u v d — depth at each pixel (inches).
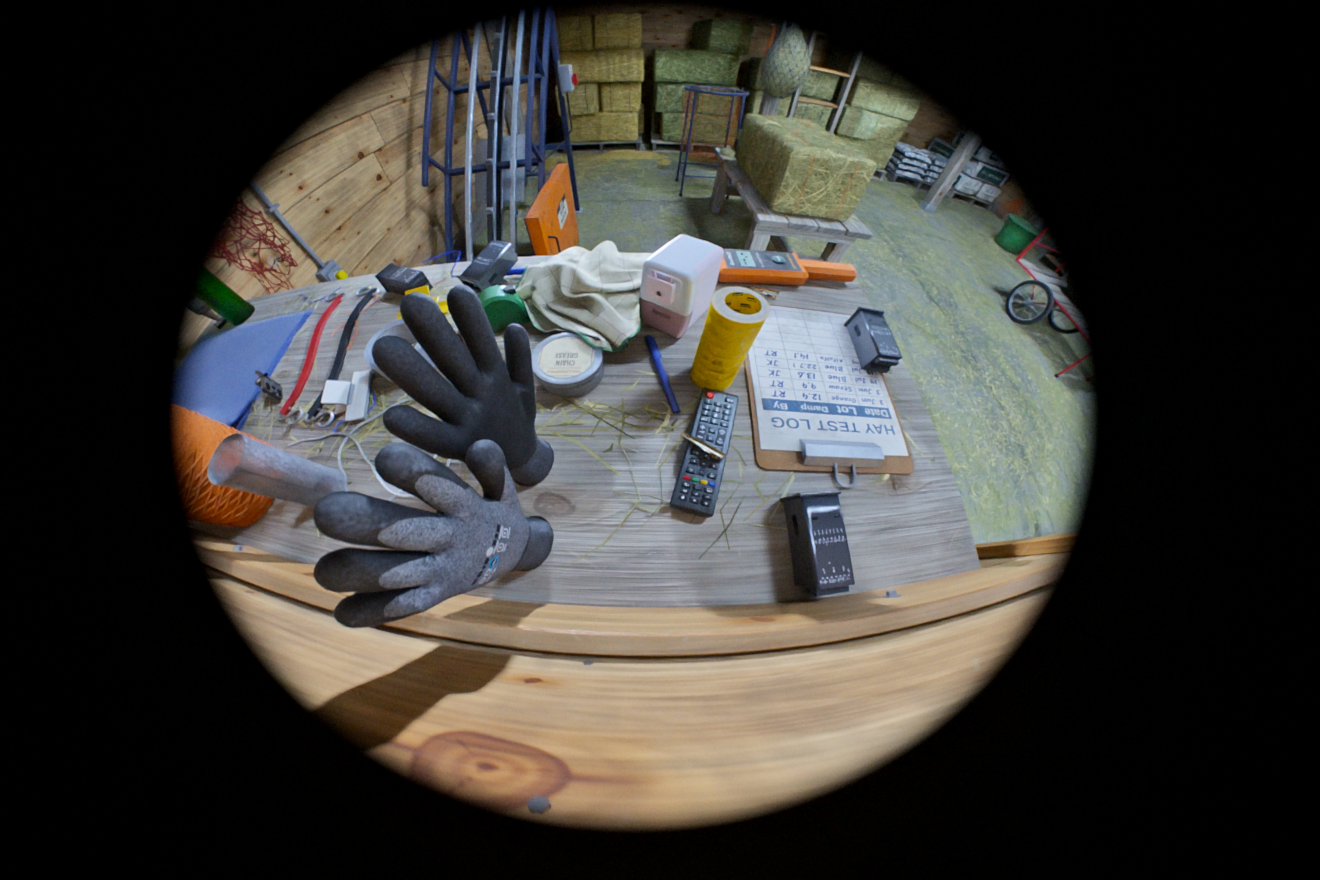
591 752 3.25
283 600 7.26
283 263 30.24
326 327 19.17
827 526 10.64
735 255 19.84
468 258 57.81
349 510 3.49
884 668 5.13
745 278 19.49
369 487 13.17
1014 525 40.30
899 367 16.71
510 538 8.36
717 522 12.54
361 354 17.56
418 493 5.06
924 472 13.32
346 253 40.79
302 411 15.25
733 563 11.68
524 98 97.67
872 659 5.76
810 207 49.58
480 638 7.22
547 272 18.00
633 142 120.90
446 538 5.77
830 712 3.87
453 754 2.79
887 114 93.64
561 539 12.23
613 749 3.35
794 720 3.83
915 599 7.98
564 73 51.21
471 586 6.99
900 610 7.28
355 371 16.85
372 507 3.89
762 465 13.61
